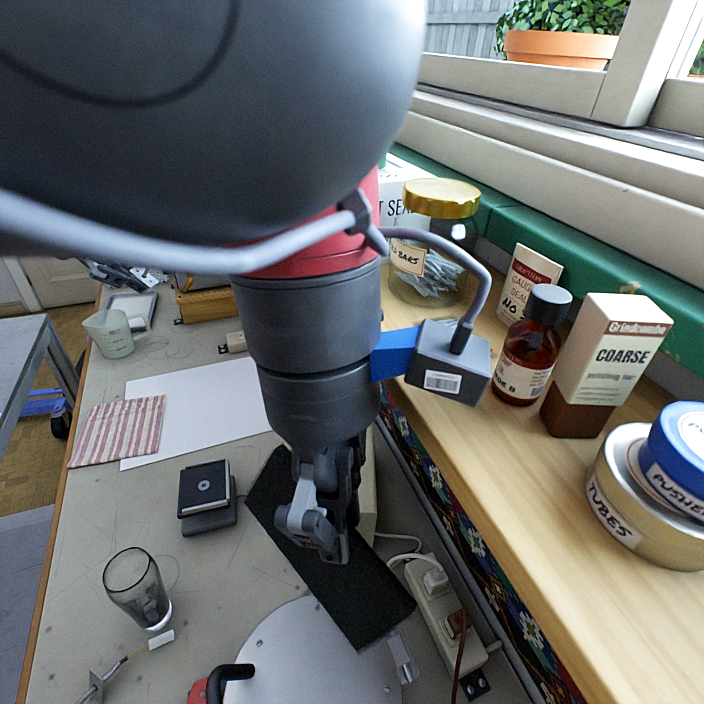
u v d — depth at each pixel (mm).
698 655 159
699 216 239
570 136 334
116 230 70
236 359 1014
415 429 263
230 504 644
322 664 376
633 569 184
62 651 532
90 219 65
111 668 508
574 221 318
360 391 229
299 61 57
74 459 757
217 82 54
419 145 500
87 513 681
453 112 452
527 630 505
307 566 344
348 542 301
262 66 55
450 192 314
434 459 246
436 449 241
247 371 980
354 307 202
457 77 511
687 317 225
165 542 650
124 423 829
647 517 177
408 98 75
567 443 241
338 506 271
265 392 234
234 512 677
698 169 259
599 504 201
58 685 505
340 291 193
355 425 235
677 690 150
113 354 984
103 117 53
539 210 348
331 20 56
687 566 181
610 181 287
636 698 147
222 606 582
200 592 595
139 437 803
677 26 299
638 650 159
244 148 62
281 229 89
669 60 314
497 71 449
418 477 730
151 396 895
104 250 63
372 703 356
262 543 657
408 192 313
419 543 663
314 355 204
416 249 322
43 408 1890
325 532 242
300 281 185
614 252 289
